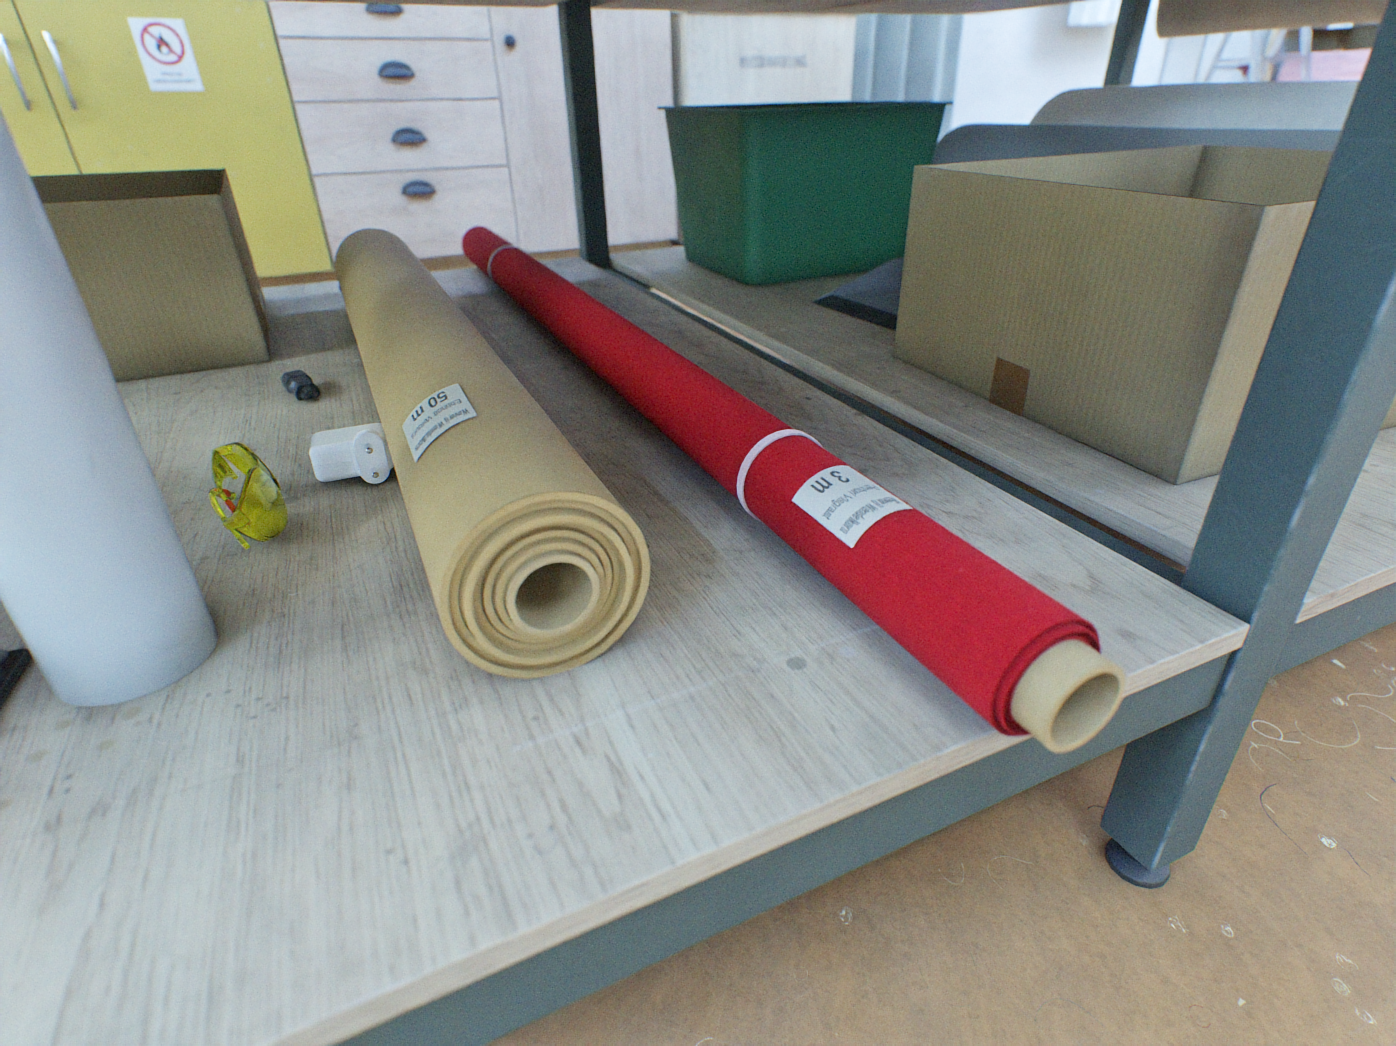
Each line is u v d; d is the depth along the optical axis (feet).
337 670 1.528
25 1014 0.974
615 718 1.397
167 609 1.465
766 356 3.441
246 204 7.457
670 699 1.437
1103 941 1.947
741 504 1.956
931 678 1.476
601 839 1.173
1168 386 2.105
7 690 1.478
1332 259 1.343
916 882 2.094
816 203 4.255
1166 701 1.631
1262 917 1.999
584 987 1.190
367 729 1.385
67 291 1.250
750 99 8.948
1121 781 2.014
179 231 2.961
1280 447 1.484
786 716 1.394
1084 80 13.456
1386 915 2.002
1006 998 1.830
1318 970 1.882
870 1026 1.780
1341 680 2.765
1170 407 2.112
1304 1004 1.815
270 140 7.323
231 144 7.215
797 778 1.269
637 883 1.111
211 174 3.966
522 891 1.101
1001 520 2.001
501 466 1.425
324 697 1.461
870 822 1.340
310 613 1.697
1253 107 4.537
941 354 2.918
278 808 1.238
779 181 4.094
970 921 1.996
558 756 1.320
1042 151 4.625
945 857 2.159
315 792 1.264
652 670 1.510
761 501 1.840
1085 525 2.088
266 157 7.366
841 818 1.267
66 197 3.755
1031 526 1.971
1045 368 2.474
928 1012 1.805
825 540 1.619
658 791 1.251
